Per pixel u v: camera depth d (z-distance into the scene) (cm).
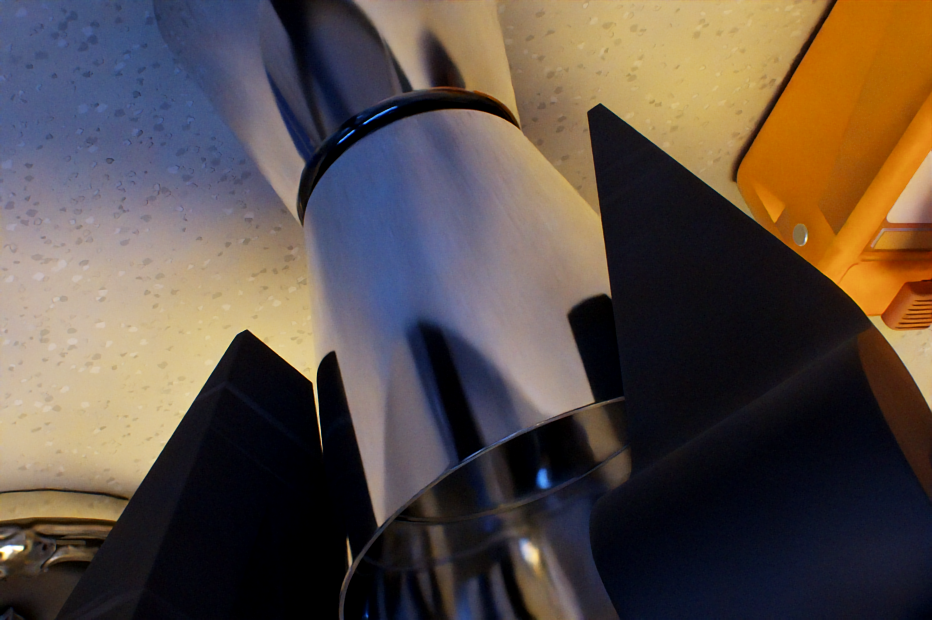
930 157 24.7
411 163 18.5
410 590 19.0
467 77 19.6
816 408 10.3
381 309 17.4
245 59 20.2
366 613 18.2
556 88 25.4
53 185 23.5
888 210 25.3
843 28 25.6
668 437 12.3
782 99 26.9
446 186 18.1
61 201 23.8
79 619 16.4
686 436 12.1
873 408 10.1
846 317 11.9
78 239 24.5
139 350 26.7
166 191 24.4
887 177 25.0
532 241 17.4
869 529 10.0
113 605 16.2
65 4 21.3
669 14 25.1
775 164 27.1
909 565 9.9
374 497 16.3
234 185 24.7
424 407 16.3
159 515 16.9
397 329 17.1
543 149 26.4
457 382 16.3
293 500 18.2
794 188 26.7
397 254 17.7
